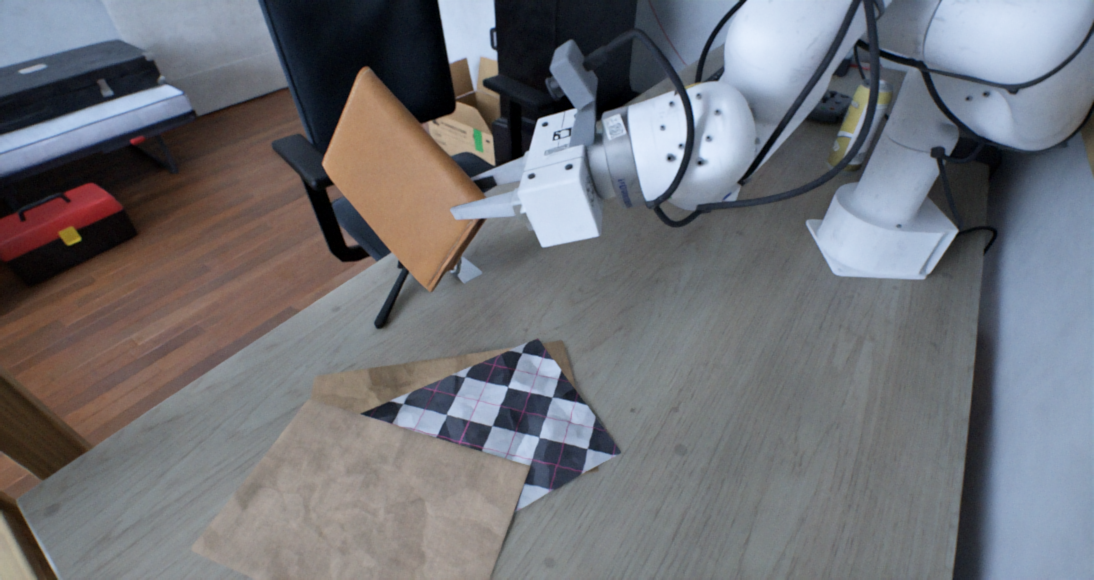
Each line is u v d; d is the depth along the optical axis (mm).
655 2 1690
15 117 1786
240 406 500
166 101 2048
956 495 442
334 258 1842
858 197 658
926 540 412
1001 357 589
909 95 559
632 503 435
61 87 1862
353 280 646
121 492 429
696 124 340
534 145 403
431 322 593
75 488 430
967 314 619
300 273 1776
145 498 426
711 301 629
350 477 443
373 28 1185
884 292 647
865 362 558
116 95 2018
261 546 399
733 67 363
